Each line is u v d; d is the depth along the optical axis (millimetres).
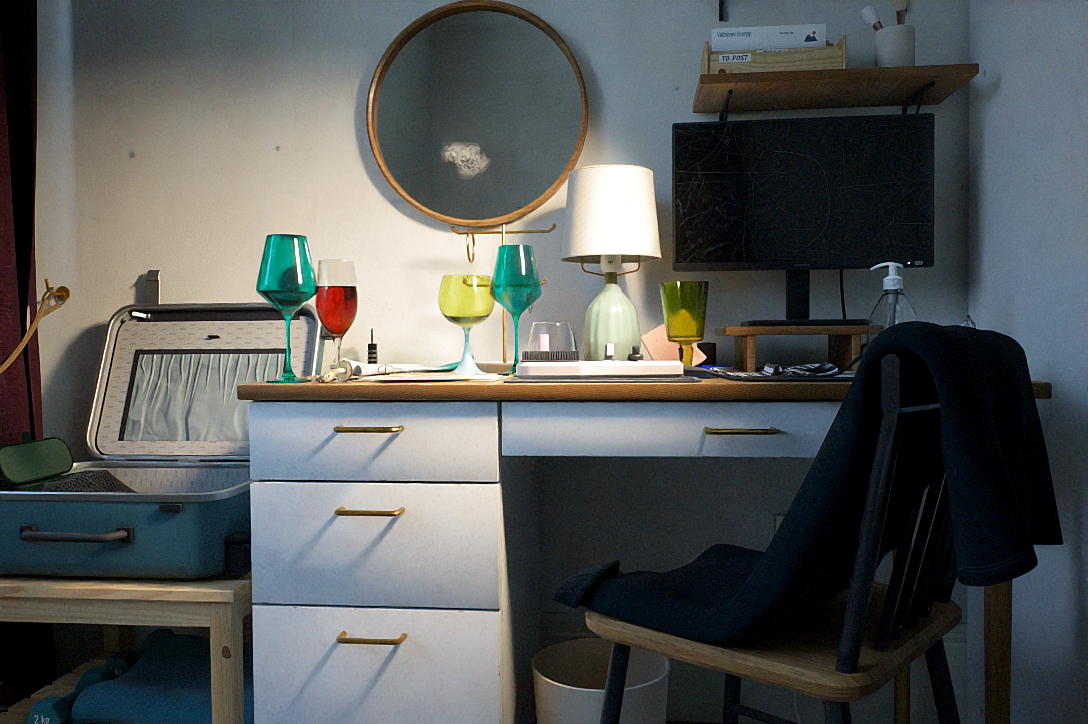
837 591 1029
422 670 1293
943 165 1724
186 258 1895
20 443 1558
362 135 1846
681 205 1632
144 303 1908
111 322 1841
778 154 1607
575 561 1822
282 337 1812
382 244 1848
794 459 1769
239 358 1802
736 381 1270
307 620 1309
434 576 1287
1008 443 855
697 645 1010
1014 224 1493
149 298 1881
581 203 1581
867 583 893
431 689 1292
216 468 1702
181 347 1828
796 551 911
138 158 1901
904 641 1009
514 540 1428
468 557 1281
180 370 1810
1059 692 1344
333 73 1850
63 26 1911
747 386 1220
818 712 1755
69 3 1908
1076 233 1284
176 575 1364
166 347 1832
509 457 1376
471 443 1276
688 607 1034
